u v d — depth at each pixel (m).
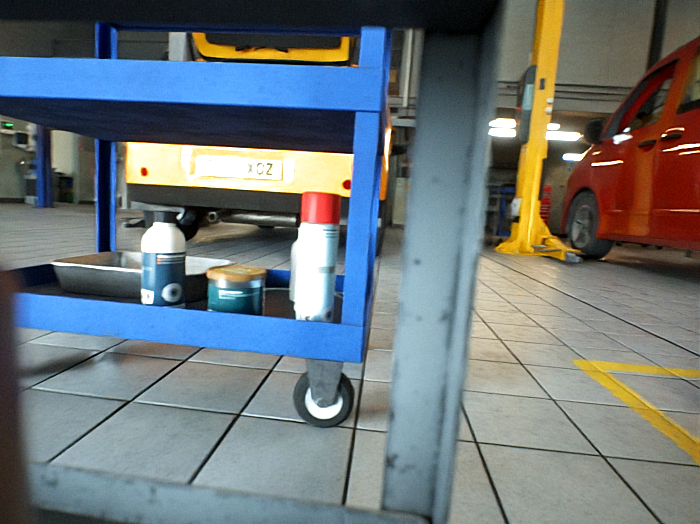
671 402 0.853
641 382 0.955
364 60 0.554
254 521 0.258
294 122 0.666
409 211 0.229
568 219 4.888
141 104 0.607
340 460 0.582
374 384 0.847
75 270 0.830
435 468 0.246
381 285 1.989
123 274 0.820
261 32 0.977
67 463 0.530
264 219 2.883
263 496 0.256
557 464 0.606
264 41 2.976
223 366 0.884
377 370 0.923
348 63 2.870
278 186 2.513
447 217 0.228
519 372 0.969
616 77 7.402
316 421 0.657
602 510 0.512
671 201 3.022
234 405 0.718
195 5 0.201
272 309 0.829
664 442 0.688
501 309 1.640
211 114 0.647
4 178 8.621
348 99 0.558
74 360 0.857
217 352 0.963
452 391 0.221
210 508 0.260
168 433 0.617
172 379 0.803
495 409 0.771
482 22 0.201
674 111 3.062
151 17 0.218
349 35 0.959
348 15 0.201
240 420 0.670
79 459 0.540
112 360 0.873
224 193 2.559
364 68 0.551
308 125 0.683
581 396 0.855
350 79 0.555
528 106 4.341
